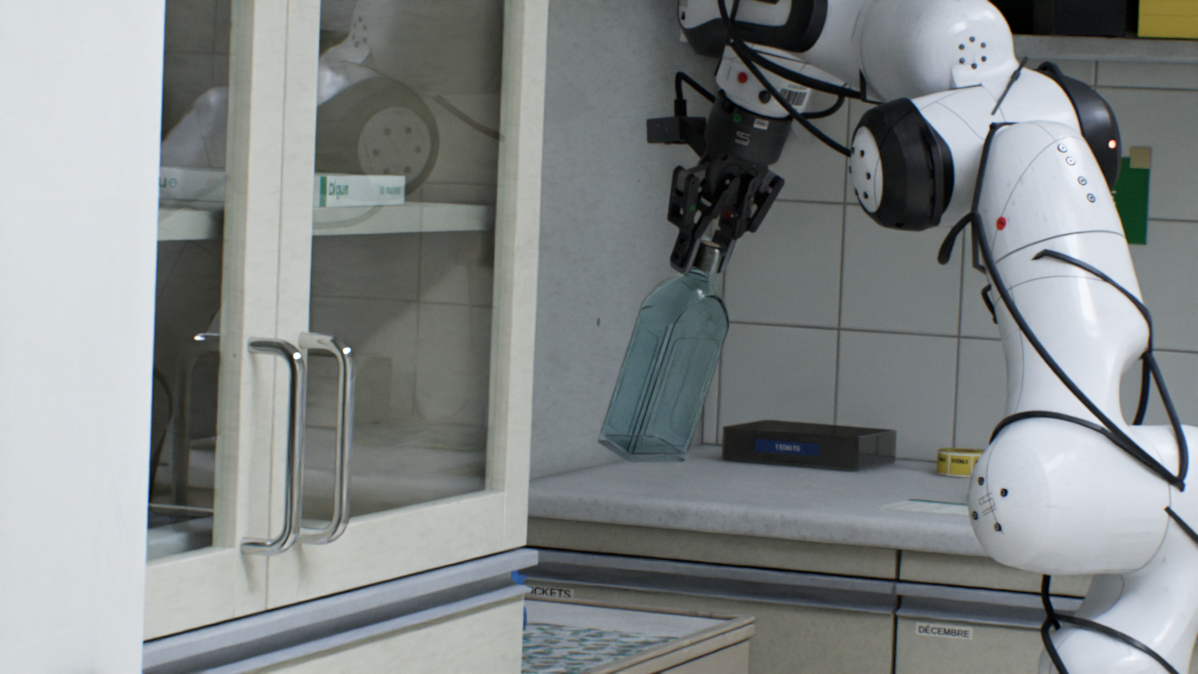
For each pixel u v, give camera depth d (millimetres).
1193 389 4082
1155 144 4086
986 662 3548
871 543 3568
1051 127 2694
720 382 4294
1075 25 3810
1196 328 4078
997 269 2675
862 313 4224
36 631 1234
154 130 1306
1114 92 4101
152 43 1300
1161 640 2606
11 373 1203
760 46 3115
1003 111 2773
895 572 3582
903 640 3579
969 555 3536
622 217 4012
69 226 1241
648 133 3346
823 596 3620
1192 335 4080
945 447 4194
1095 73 4108
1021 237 2659
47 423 1233
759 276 4270
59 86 1226
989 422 4173
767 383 4272
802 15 2954
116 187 1277
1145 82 4087
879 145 2756
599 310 3963
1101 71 4106
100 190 1264
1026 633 3531
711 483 3837
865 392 4227
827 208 4235
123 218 1284
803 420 4257
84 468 1264
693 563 3662
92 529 1274
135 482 1308
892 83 2867
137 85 1289
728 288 4285
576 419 3918
